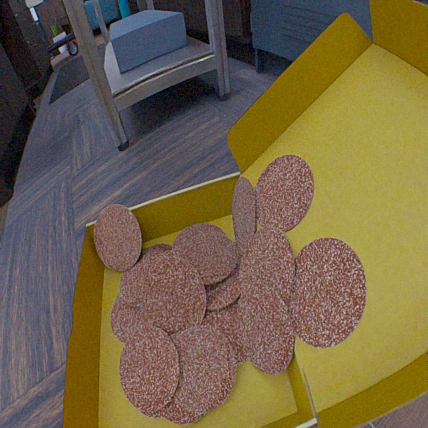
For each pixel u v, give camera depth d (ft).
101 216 1.146
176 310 0.963
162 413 0.768
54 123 3.047
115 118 1.787
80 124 2.691
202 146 1.847
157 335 0.914
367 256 0.614
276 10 1.858
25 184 2.102
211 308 0.983
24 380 0.894
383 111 0.695
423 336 0.417
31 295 1.221
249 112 0.969
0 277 1.344
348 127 0.802
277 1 1.786
